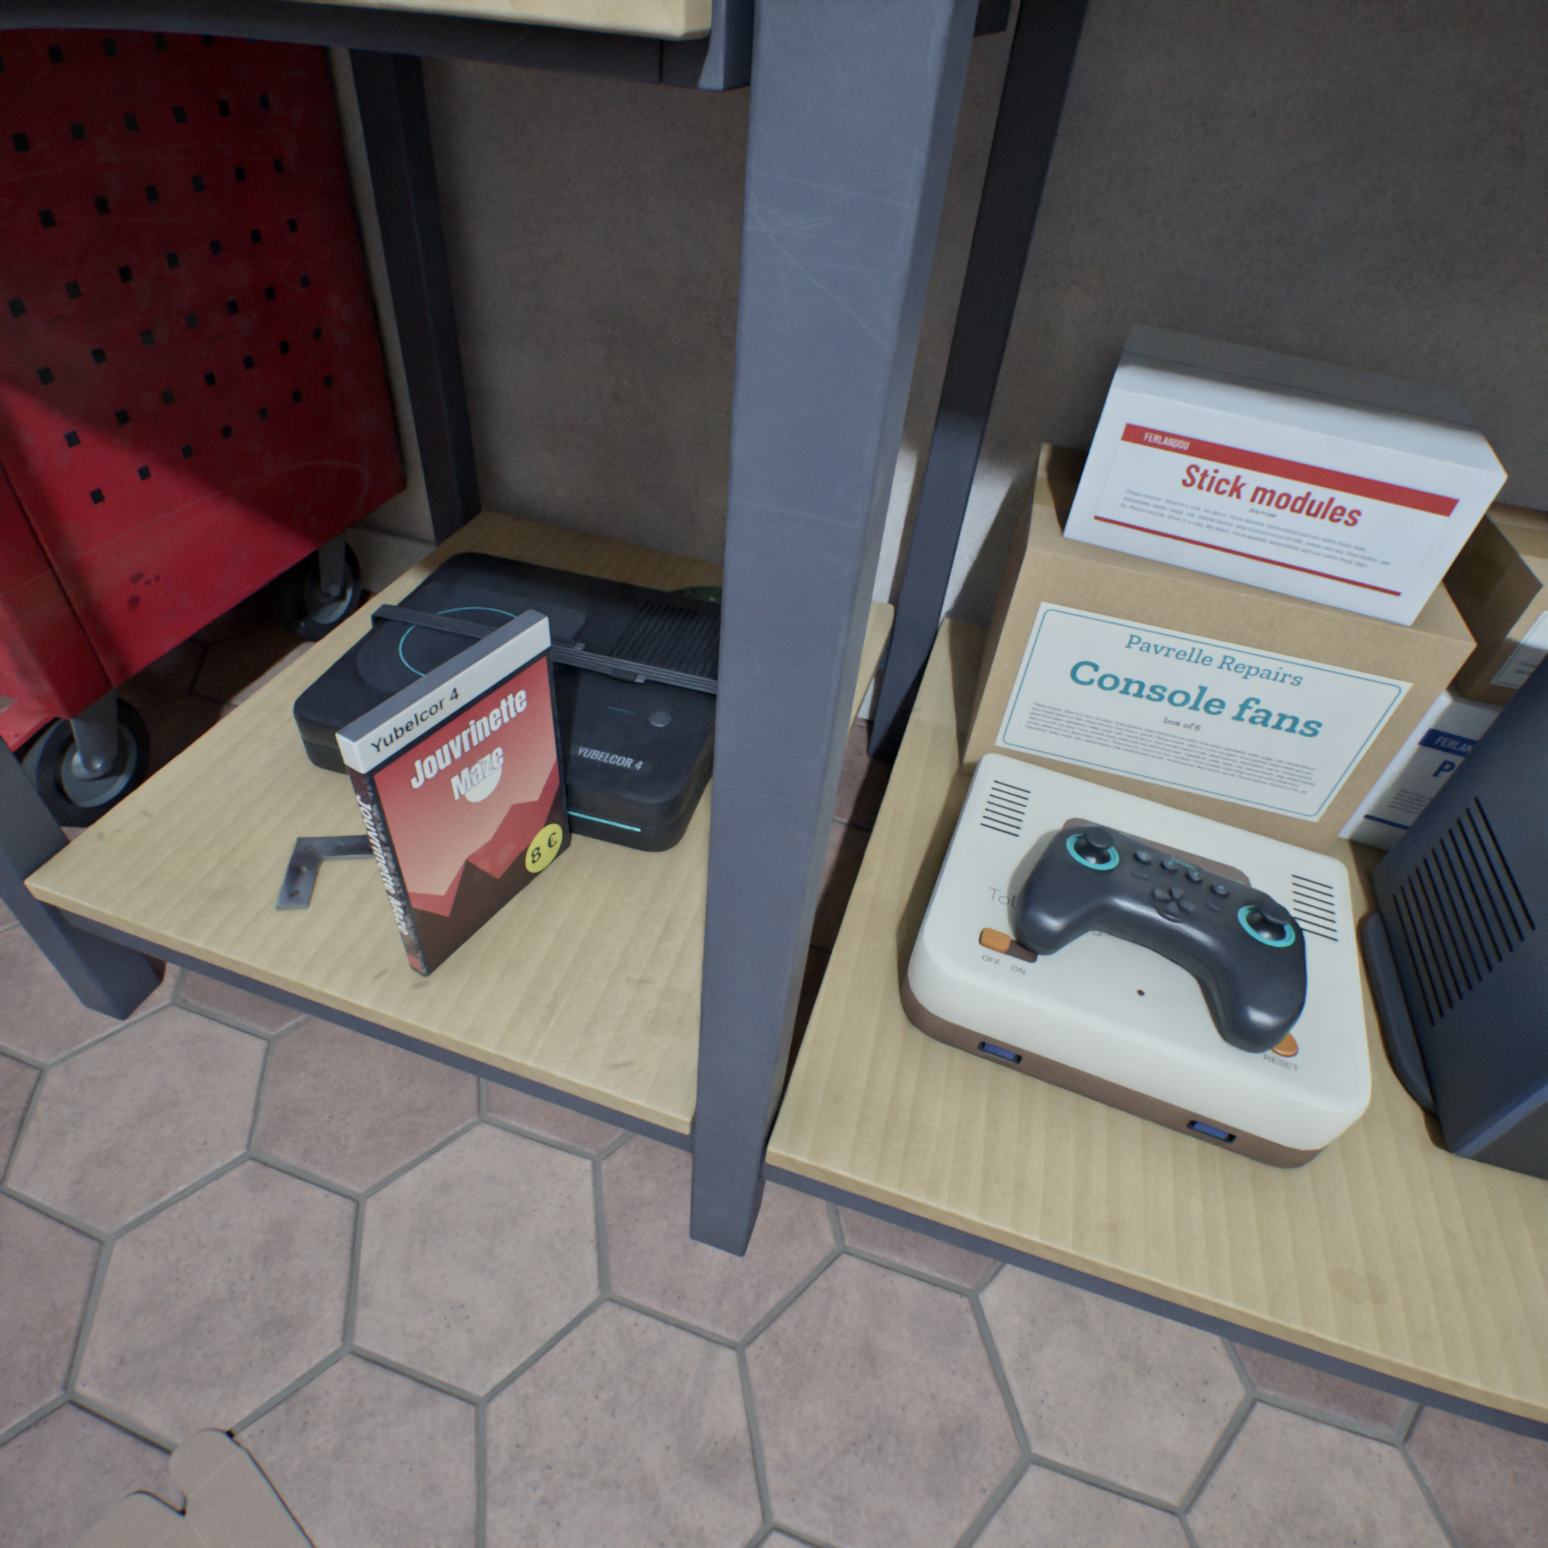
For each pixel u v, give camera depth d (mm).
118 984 673
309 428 857
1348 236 636
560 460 955
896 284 200
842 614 259
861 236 195
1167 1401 560
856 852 884
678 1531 495
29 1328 536
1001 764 631
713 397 860
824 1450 528
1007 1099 519
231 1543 471
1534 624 567
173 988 715
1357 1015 499
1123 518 582
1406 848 619
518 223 810
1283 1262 463
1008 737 689
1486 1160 491
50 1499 476
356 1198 613
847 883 854
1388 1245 473
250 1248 581
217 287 720
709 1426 532
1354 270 648
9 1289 550
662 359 851
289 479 851
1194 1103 486
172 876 586
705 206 754
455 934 553
